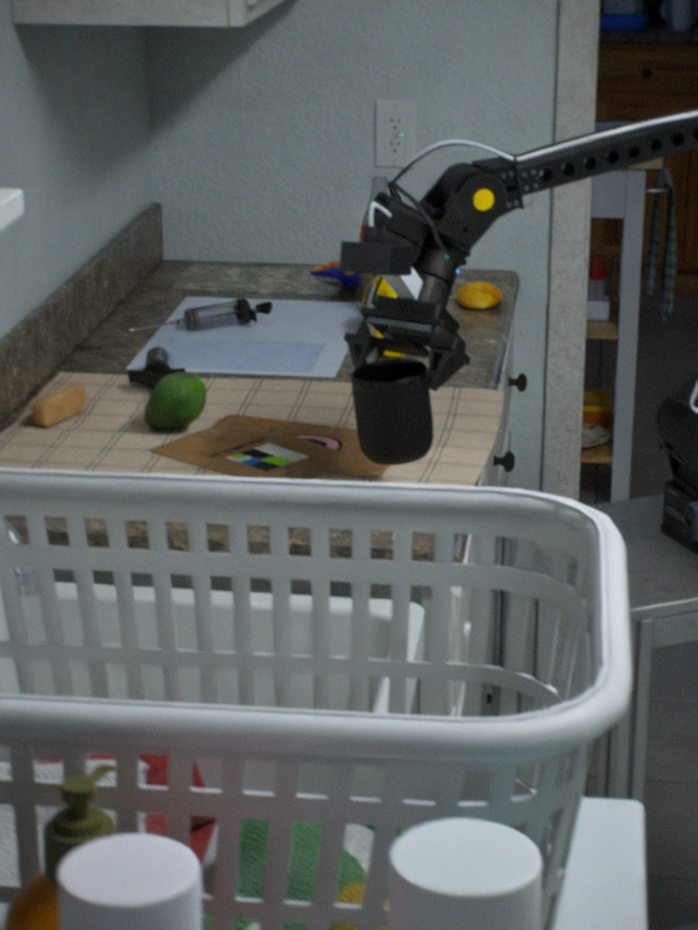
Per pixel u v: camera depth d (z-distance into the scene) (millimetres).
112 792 1076
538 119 3267
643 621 2248
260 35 3283
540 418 3432
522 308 3374
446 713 2223
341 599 2132
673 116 2224
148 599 2138
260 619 2126
